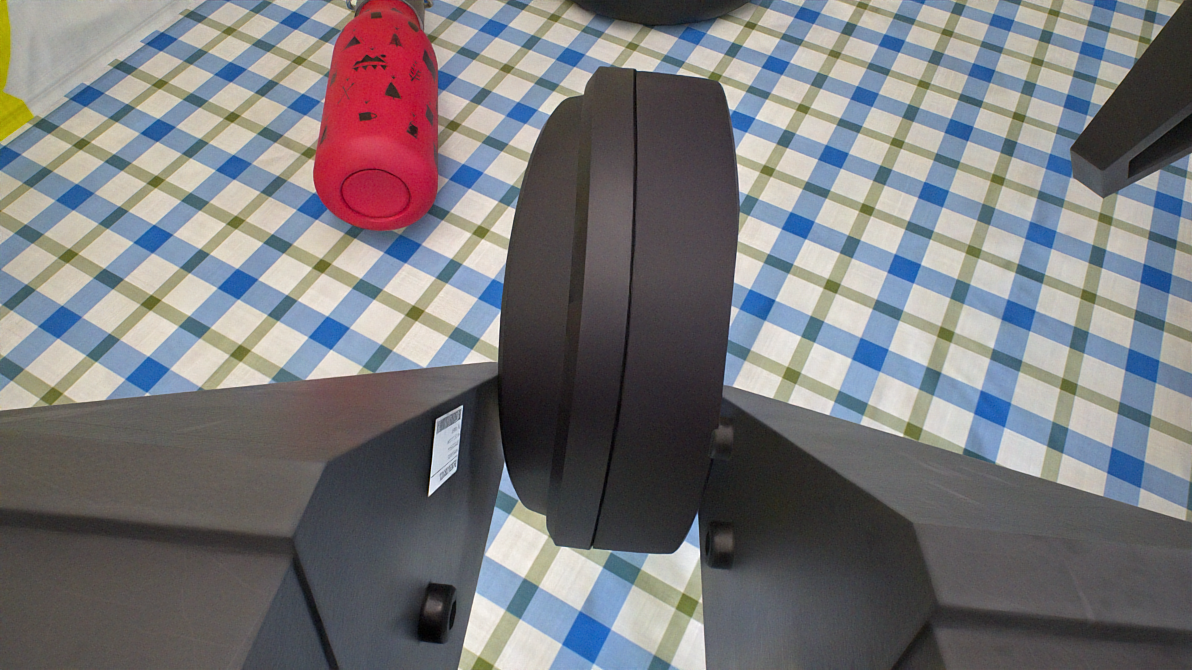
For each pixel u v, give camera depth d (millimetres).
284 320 390
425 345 384
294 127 468
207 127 467
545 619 313
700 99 109
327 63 502
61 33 462
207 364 375
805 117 481
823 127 476
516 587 319
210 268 408
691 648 307
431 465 67
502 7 538
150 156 452
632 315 95
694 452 98
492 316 394
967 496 50
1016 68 511
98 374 371
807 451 63
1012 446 359
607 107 106
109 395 365
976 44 525
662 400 96
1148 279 415
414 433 61
